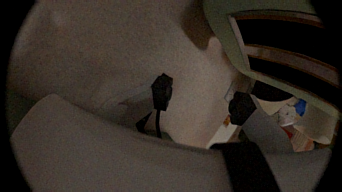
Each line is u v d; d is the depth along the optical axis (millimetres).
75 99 113
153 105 61
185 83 234
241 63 128
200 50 215
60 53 75
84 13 71
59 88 91
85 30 85
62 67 84
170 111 246
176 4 134
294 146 767
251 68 122
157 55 166
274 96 224
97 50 108
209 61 249
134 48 138
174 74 205
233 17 63
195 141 428
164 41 160
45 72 68
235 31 79
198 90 273
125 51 133
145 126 221
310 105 104
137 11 111
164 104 59
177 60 193
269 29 62
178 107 256
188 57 205
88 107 131
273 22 58
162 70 185
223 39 105
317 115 76
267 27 64
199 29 186
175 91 227
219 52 257
